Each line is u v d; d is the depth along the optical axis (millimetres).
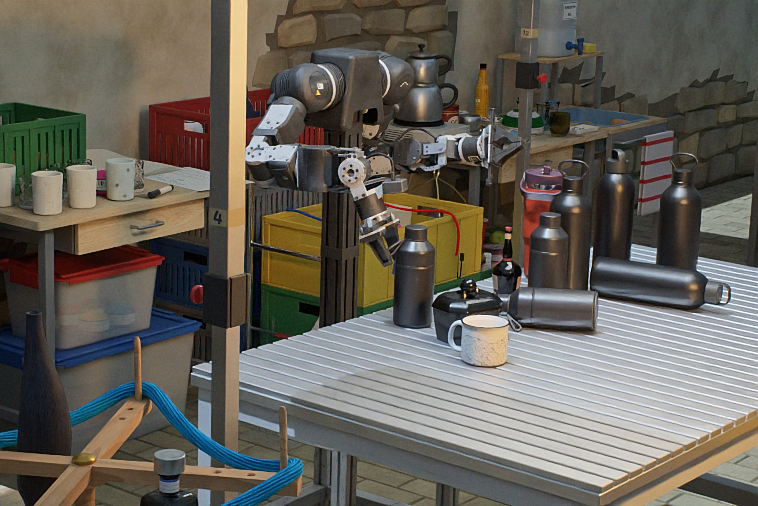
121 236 4695
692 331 3508
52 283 4524
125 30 5477
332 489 3729
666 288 3648
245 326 5262
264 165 3523
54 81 5274
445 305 3344
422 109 6270
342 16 6317
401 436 2877
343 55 3733
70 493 2201
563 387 3120
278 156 3497
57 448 2357
